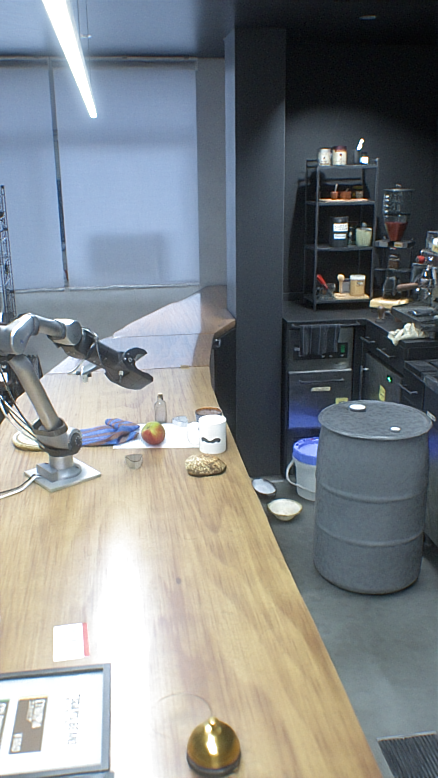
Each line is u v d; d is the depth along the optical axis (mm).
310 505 3911
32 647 1307
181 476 2006
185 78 4570
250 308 3966
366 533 2986
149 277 4906
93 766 1026
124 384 2118
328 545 3111
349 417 3088
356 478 2935
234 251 3899
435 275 3568
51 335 1901
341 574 3093
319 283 4517
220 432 2141
